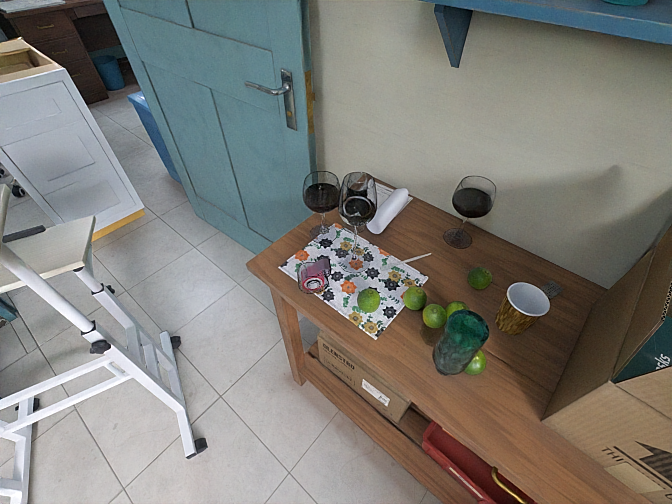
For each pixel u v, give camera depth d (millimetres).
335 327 687
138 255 1847
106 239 1929
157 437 1237
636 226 660
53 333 1521
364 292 685
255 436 1241
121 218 1898
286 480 1150
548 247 810
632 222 661
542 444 545
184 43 1101
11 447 1211
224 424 1268
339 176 1178
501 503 981
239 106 1135
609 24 402
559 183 709
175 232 1972
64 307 697
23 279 615
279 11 799
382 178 1045
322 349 1163
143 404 1315
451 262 810
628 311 509
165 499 1111
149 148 2605
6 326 1543
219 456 1197
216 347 1481
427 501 1113
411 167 945
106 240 1924
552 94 627
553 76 610
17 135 1387
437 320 652
